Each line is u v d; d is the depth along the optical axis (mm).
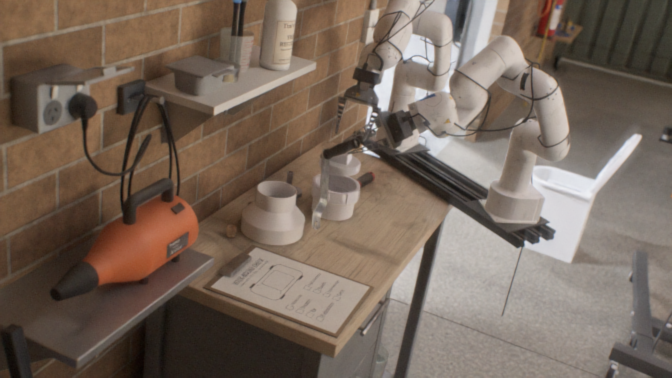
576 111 6433
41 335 1237
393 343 3063
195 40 1666
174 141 1592
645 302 3371
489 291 3543
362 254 1875
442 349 3076
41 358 1297
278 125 2207
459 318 3300
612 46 7833
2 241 1305
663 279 3910
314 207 2032
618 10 7673
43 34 1245
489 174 4857
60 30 1278
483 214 2104
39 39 1240
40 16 1226
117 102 1480
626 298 3675
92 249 1326
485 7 4987
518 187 2063
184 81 1497
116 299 1356
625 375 3101
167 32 1561
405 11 2135
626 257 4075
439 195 2251
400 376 2661
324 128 2557
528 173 2052
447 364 2991
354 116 2802
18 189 1302
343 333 1566
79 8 1303
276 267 1753
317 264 1799
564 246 3905
